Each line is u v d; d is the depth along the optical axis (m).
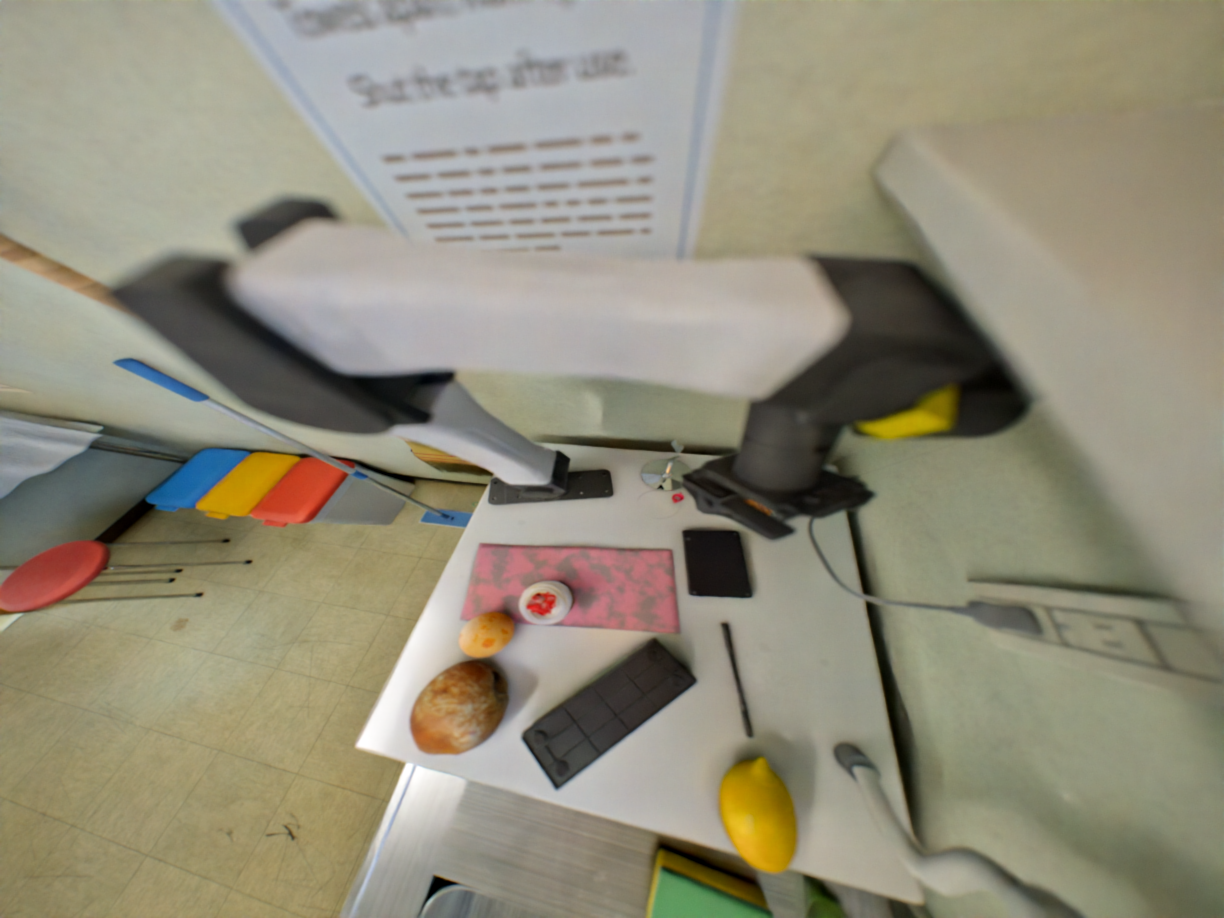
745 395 0.134
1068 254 0.068
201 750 1.012
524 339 0.115
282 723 1.033
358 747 0.345
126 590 1.360
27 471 0.605
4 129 0.188
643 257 0.216
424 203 0.198
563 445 0.565
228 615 1.256
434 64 0.137
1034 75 0.121
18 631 1.298
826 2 0.111
